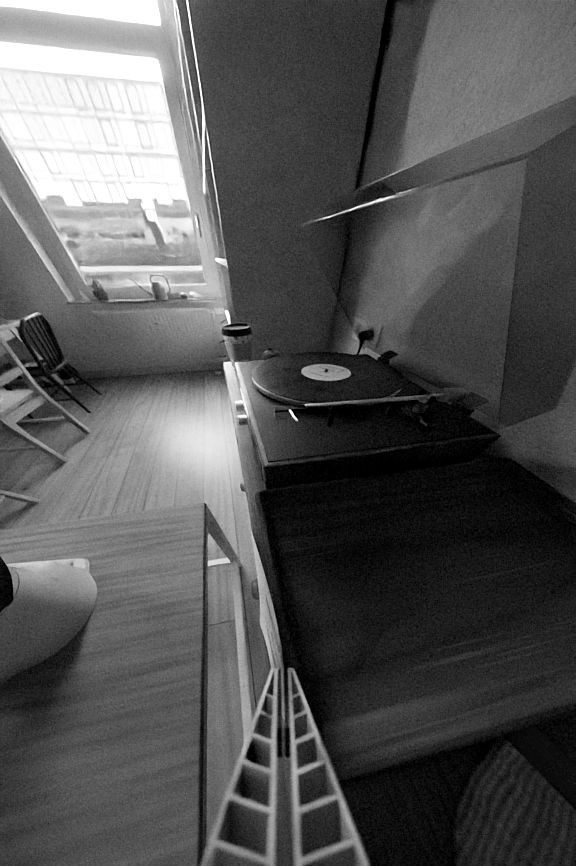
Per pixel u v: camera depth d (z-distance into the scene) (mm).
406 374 630
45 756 263
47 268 1821
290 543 306
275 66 490
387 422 384
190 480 1385
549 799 163
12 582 277
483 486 381
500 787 167
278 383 461
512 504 353
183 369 2666
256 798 75
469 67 368
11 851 221
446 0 380
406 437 352
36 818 234
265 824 66
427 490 375
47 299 1968
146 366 2572
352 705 196
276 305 852
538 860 147
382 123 545
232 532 1124
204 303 2201
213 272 2125
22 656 302
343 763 155
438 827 157
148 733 275
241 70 487
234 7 437
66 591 347
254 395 459
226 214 647
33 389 1417
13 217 1595
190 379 2515
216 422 1866
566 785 167
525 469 363
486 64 348
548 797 164
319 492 350
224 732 653
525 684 198
